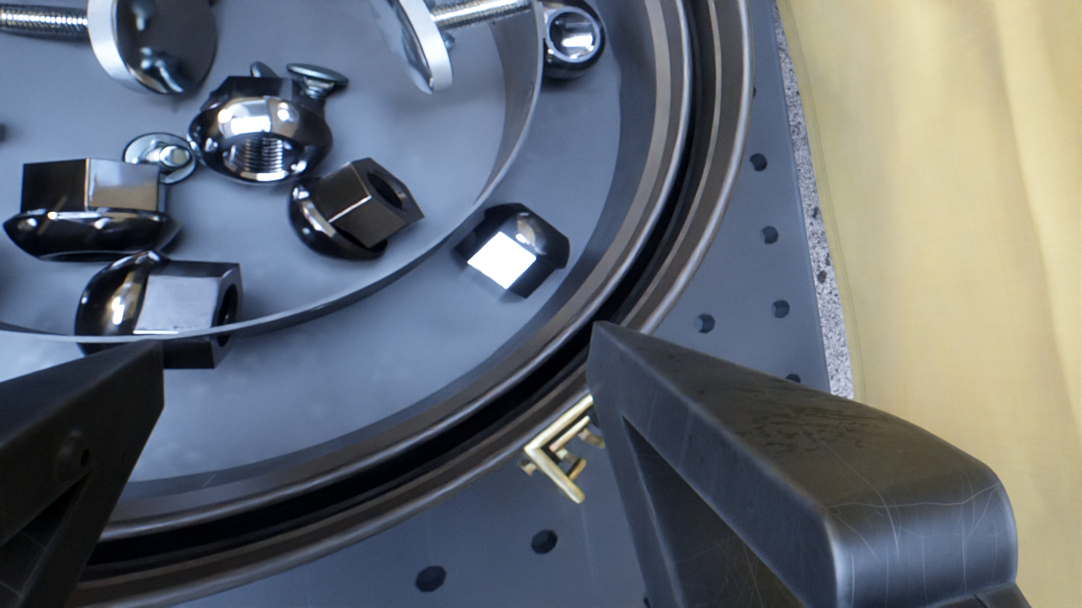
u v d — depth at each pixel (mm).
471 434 198
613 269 206
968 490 81
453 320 221
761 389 102
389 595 205
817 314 289
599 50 239
